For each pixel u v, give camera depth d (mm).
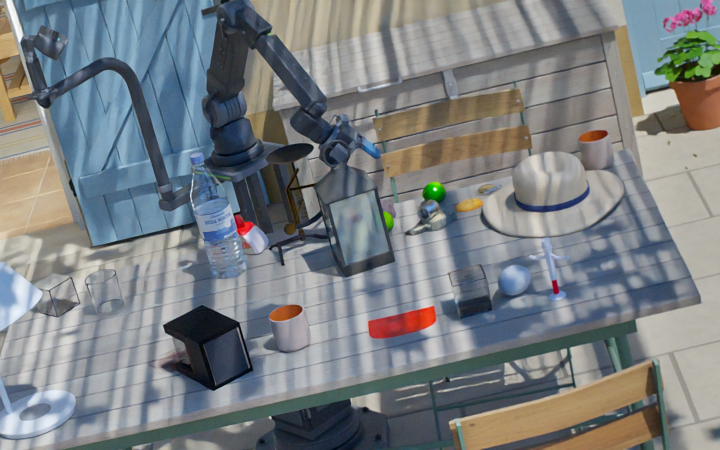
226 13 4336
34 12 6535
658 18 6685
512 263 4045
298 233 4547
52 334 4401
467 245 4200
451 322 3867
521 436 3260
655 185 6017
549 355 5160
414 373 3833
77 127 6704
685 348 4969
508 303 3871
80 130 6709
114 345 4243
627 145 6069
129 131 6699
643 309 3675
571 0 6245
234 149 4611
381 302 4053
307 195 6211
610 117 6038
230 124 4614
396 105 6066
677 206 5819
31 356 4317
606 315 3692
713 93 6236
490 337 3753
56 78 6632
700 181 5941
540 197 4172
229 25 4336
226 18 4343
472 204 4389
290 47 6593
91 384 4086
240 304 4261
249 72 6641
